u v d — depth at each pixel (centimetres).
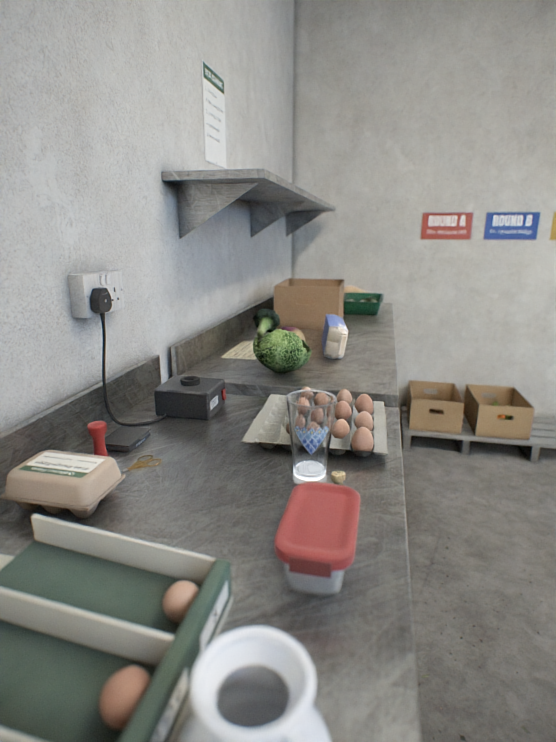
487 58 261.7
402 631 51.5
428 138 279.0
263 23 216.4
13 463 79.7
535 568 184.5
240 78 190.0
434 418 279.1
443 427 279.4
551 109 261.5
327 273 314.2
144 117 119.5
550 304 288.7
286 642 38.4
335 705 43.4
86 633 45.7
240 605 55.0
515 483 247.7
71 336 97.0
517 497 234.5
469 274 294.5
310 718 36.6
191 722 37.2
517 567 185.0
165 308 138.0
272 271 265.3
